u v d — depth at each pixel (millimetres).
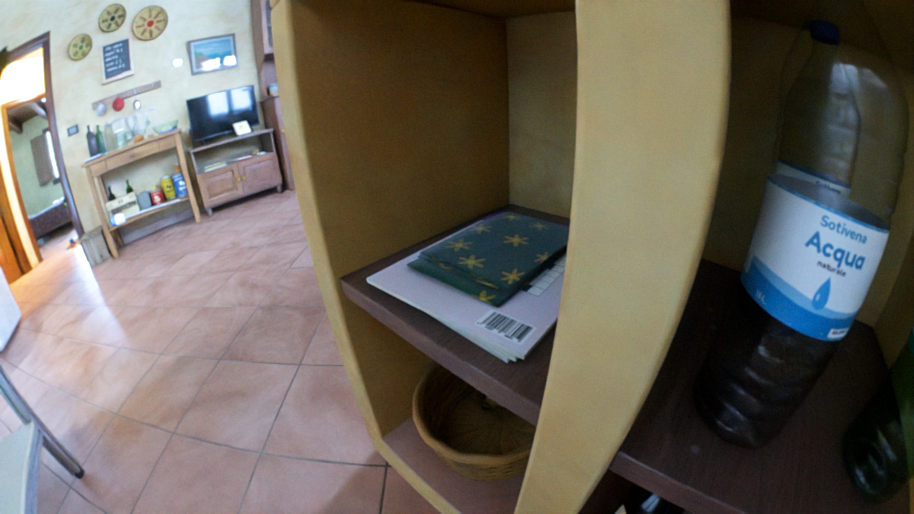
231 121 2377
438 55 395
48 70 1025
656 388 219
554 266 366
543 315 290
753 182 303
